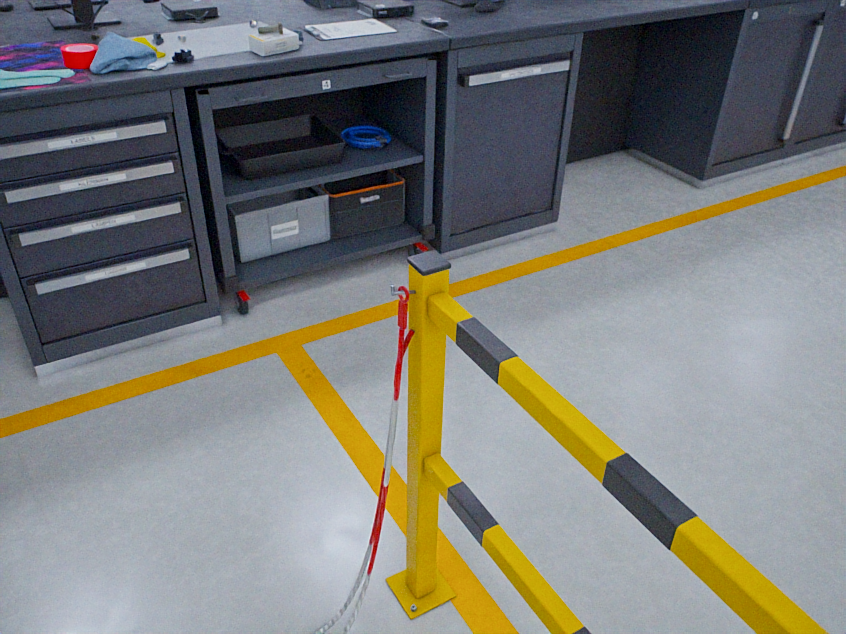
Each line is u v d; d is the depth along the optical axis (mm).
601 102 4301
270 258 3086
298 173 2908
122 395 2606
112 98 2332
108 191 2481
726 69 3789
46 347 2632
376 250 3198
